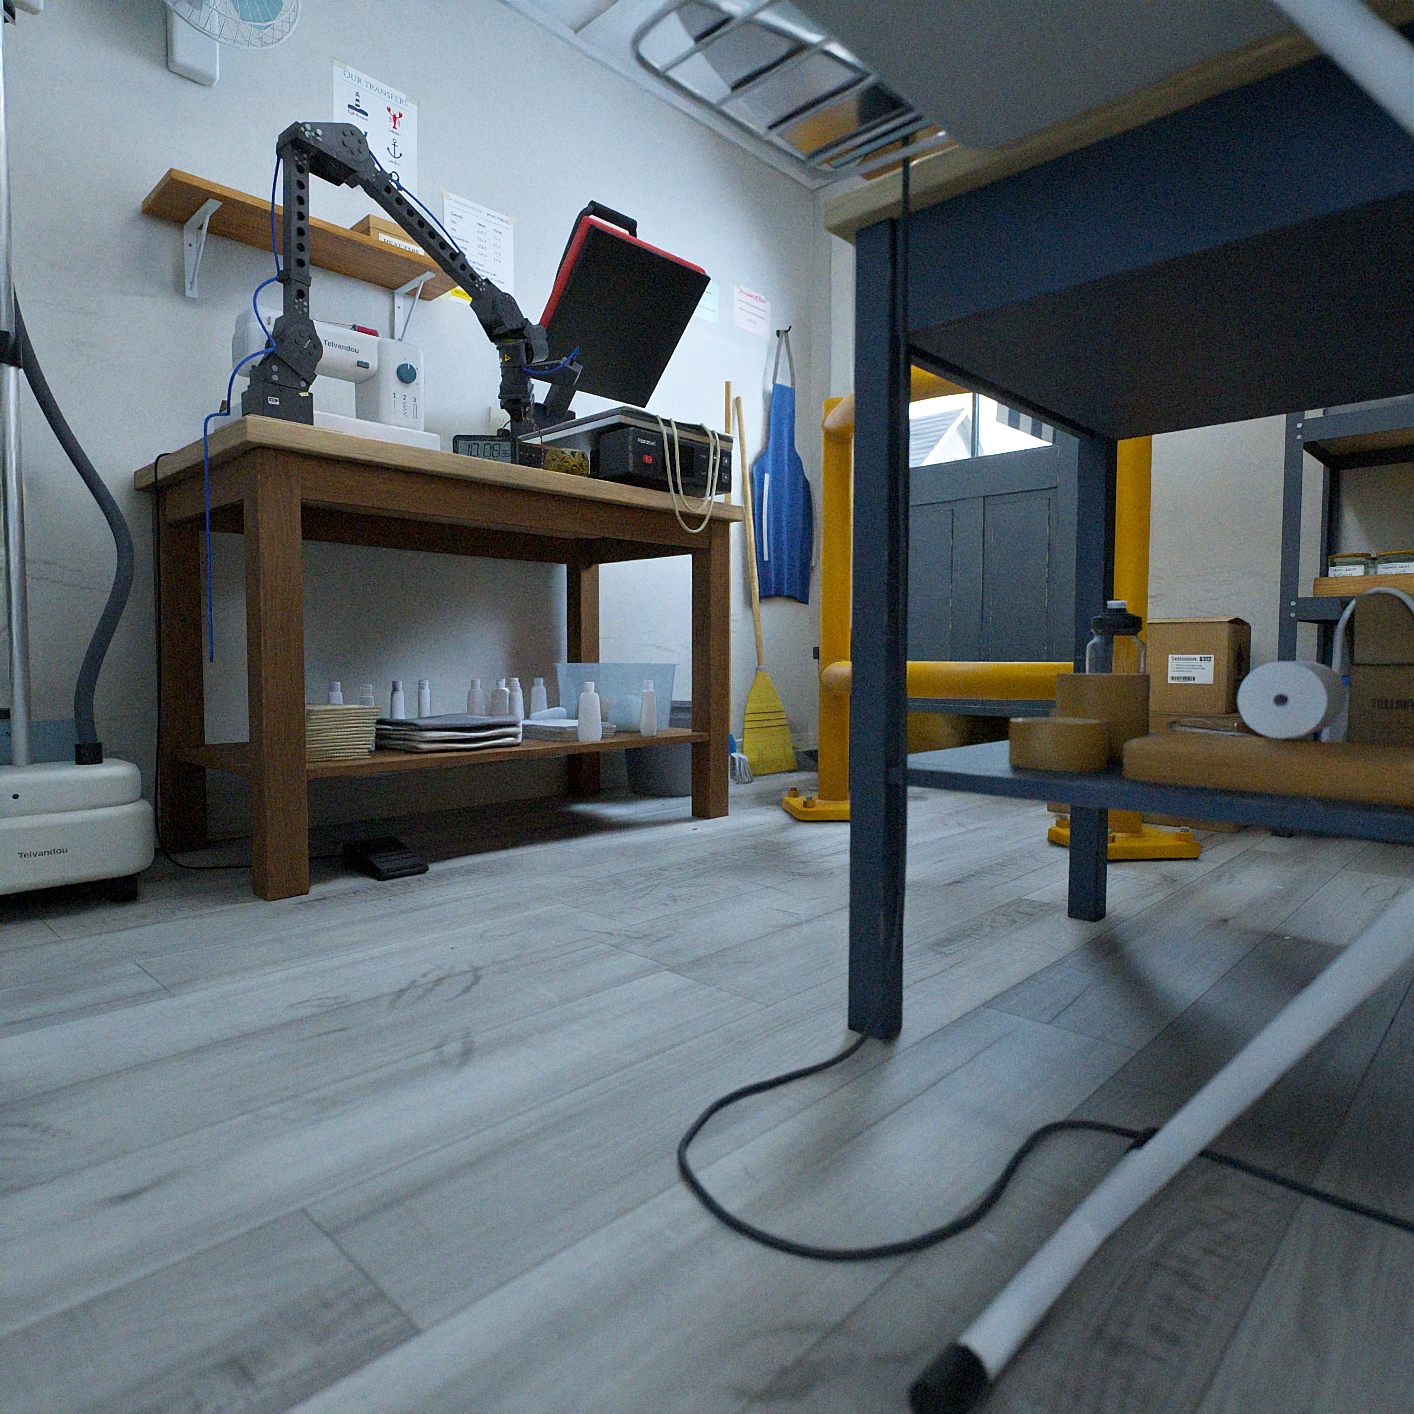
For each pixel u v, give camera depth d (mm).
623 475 2039
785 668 3480
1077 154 806
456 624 2452
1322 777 744
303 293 1618
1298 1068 913
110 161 1844
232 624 2043
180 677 1883
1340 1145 769
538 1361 532
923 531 3298
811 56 700
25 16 1736
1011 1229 656
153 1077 889
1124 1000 1093
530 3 2527
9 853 1364
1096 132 782
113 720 1884
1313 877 1704
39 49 1753
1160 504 2662
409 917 1433
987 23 647
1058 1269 581
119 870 1471
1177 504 2631
